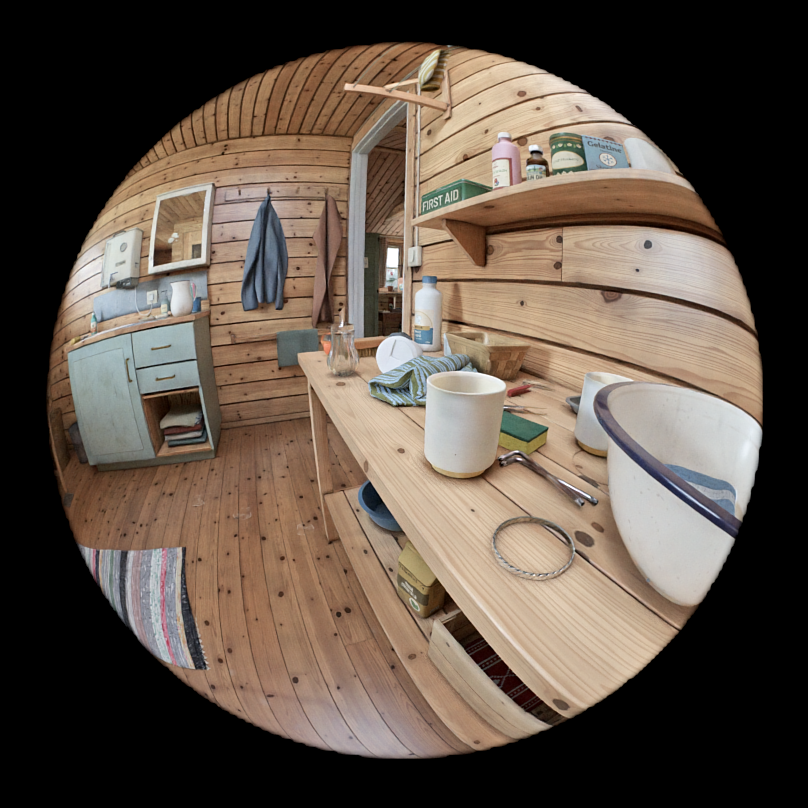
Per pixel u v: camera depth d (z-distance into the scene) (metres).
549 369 0.685
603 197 0.375
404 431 0.422
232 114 0.978
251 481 1.458
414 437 0.406
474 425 0.285
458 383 0.350
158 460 1.465
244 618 0.724
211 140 1.232
